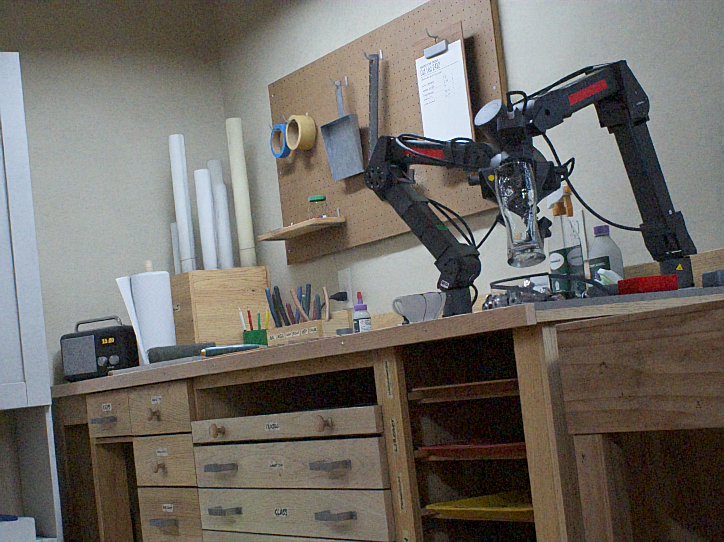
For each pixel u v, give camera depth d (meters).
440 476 2.974
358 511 3.002
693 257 3.099
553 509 2.470
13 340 4.312
